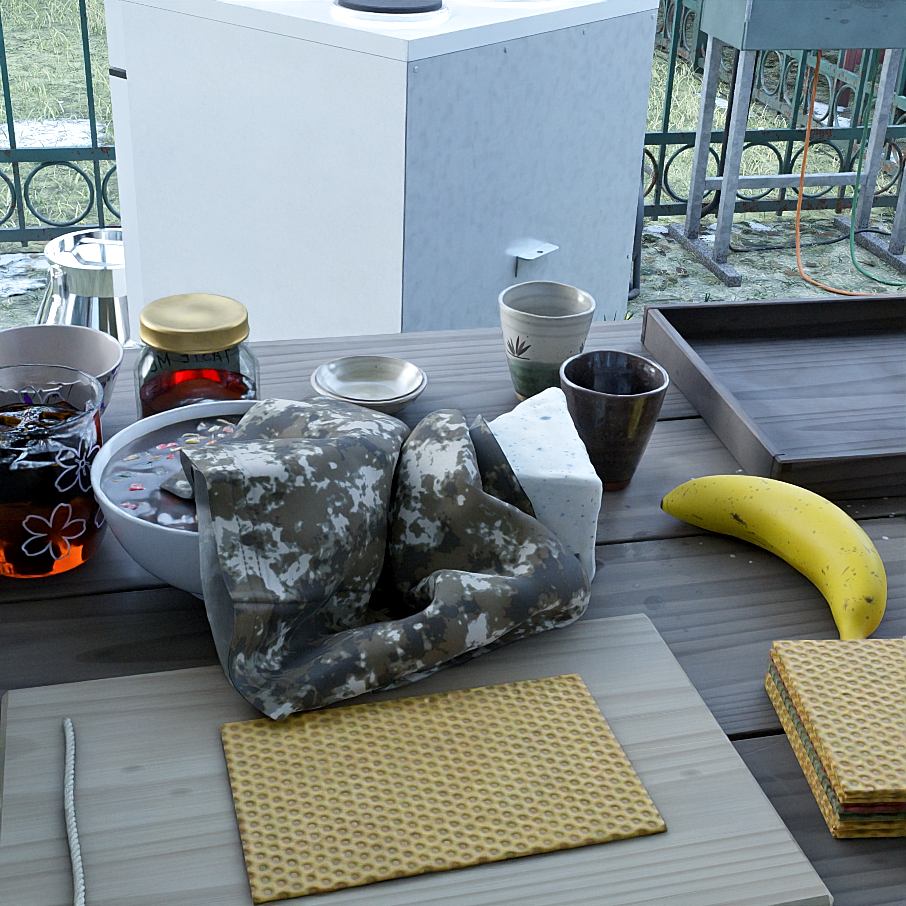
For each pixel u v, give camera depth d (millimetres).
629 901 490
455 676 604
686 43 5632
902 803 535
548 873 501
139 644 639
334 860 500
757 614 681
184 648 638
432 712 578
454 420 675
